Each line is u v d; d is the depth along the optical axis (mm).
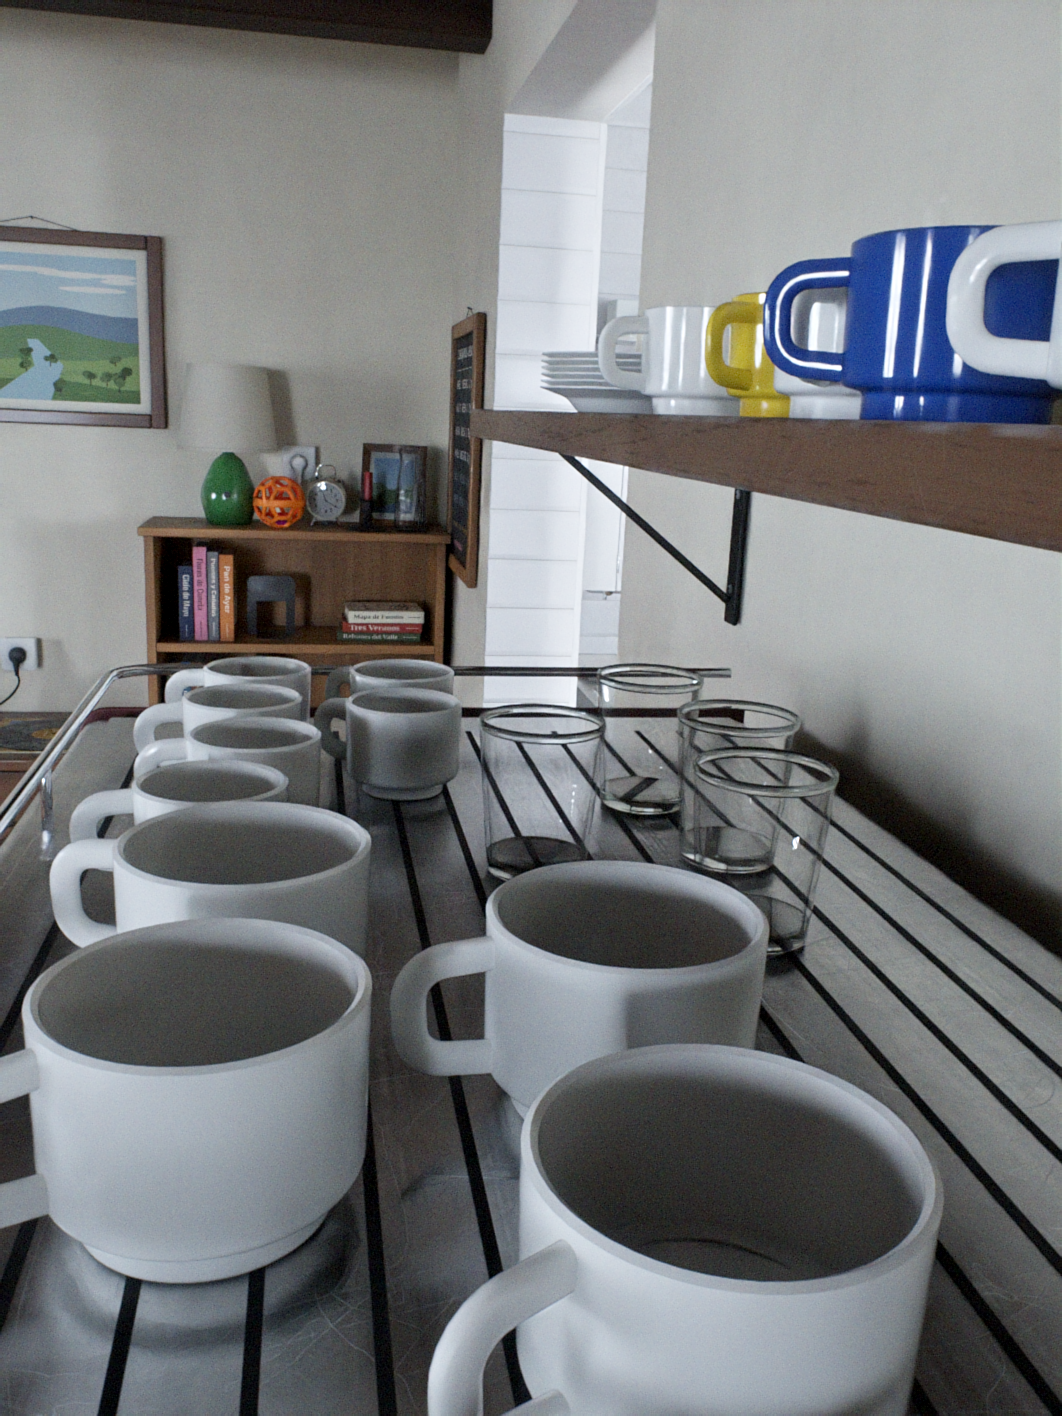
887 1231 271
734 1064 297
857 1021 451
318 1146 300
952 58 697
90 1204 289
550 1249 231
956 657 693
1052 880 604
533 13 2003
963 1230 336
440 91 3007
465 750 788
